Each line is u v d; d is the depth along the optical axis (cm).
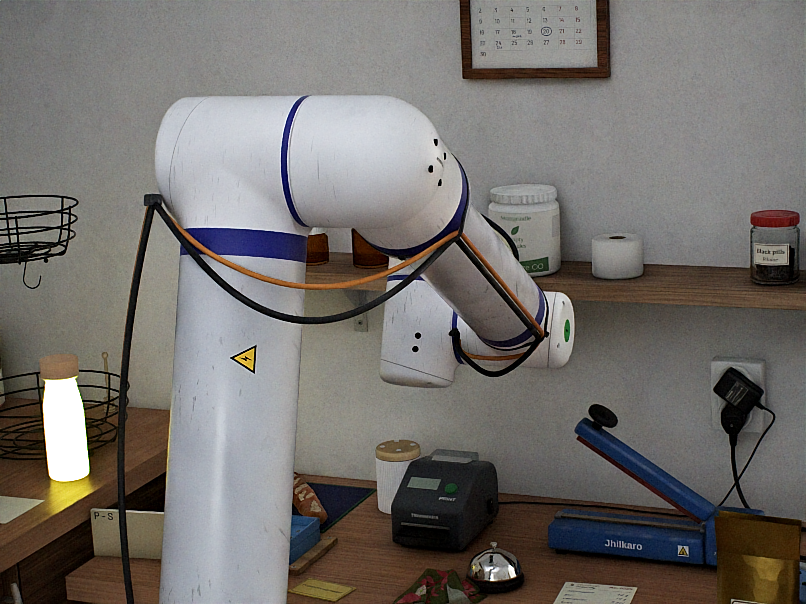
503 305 202.7
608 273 260.6
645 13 261.9
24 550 252.0
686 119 263.2
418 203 169.3
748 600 226.1
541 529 270.7
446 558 260.6
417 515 262.9
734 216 263.7
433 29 276.0
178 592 170.3
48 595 263.5
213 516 169.3
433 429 292.5
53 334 319.1
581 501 282.4
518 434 286.5
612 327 275.6
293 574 256.7
